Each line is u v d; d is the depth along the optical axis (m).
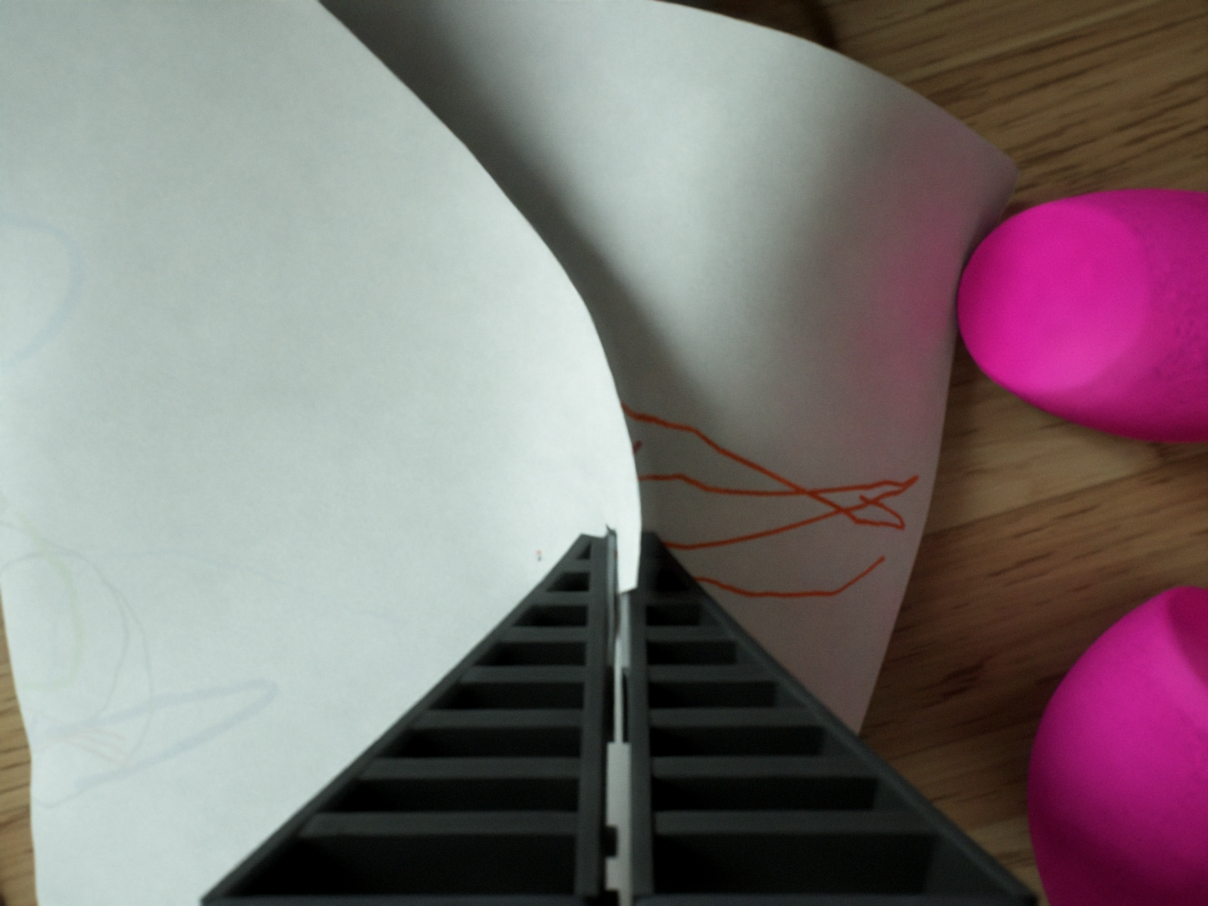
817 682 0.186
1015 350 0.176
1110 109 0.193
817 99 0.155
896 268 0.173
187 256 0.148
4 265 0.150
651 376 0.156
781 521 0.168
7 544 0.162
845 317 0.167
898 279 0.174
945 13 0.191
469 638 0.162
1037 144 0.194
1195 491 0.201
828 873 0.111
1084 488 0.201
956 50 0.192
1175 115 0.193
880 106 0.160
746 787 0.115
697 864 0.110
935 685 0.205
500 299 0.149
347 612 0.162
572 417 0.149
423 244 0.148
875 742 0.206
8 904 0.209
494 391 0.155
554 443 0.154
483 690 0.128
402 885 0.113
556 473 0.156
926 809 0.109
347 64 0.138
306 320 0.152
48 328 0.152
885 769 0.114
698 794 0.116
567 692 0.128
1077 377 0.167
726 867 0.111
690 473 0.158
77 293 0.150
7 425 0.157
